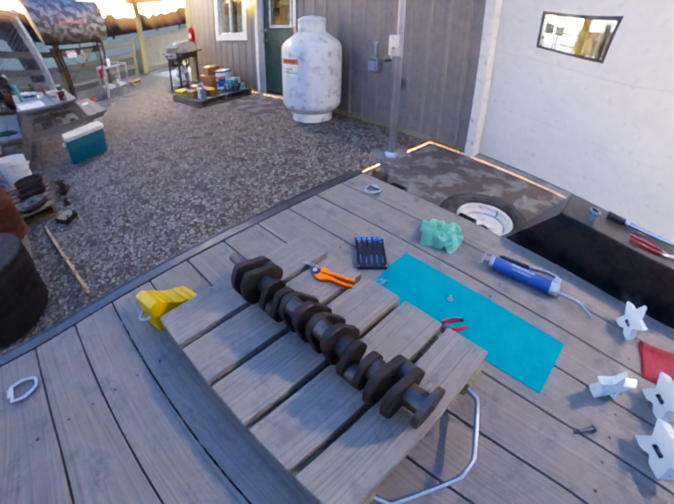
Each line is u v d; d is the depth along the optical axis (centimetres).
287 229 160.8
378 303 109.2
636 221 277.4
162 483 73.0
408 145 389.1
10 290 154.2
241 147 380.2
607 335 111.9
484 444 84.8
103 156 386.6
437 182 320.3
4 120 421.9
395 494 75.3
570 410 90.0
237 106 517.4
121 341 108.1
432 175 331.2
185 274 136.2
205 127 442.0
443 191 307.2
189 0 598.7
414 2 319.7
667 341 107.8
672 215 250.8
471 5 281.4
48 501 67.0
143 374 99.0
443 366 91.2
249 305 110.2
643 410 87.1
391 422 78.9
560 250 145.6
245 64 571.3
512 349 109.7
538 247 153.7
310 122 443.3
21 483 69.7
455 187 314.2
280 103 522.4
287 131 418.6
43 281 195.6
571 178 313.3
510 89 316.4
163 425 86.4
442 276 137.6
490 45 292.8
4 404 84.5
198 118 477.6
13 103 474.7
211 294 110.4
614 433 82.3
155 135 431.0
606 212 140.8
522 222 235.7
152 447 80.6
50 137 486.1
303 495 75.0
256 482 76.8
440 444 85.9
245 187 306.9
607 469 74.7
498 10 274.2
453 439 86.8
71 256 229.5
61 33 673.2
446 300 127.6
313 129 424.0
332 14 400.3
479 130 356.9
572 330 115.0
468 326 117.9
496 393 97.4
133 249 237.3
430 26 324.2
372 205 177.9
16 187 291.5
